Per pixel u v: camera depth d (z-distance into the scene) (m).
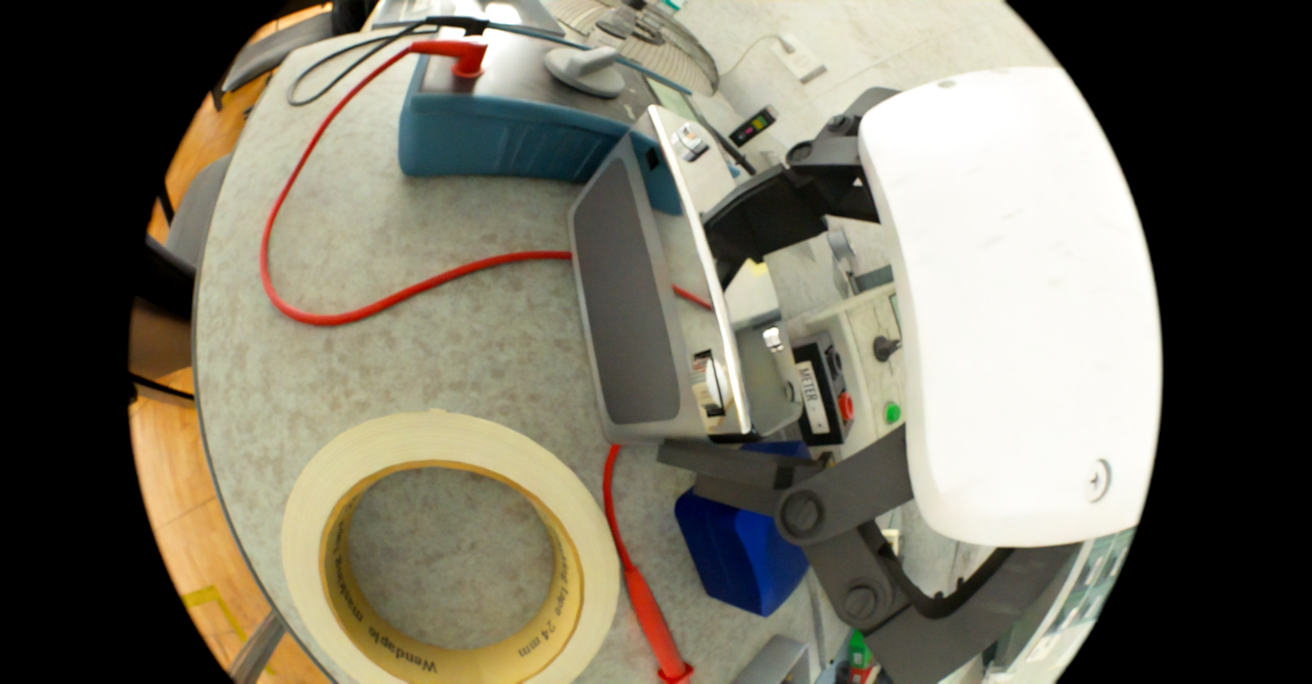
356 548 0.054
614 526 0.104
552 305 0.113
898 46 0.193
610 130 0.097
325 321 0.059
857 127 0.059
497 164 0.094
